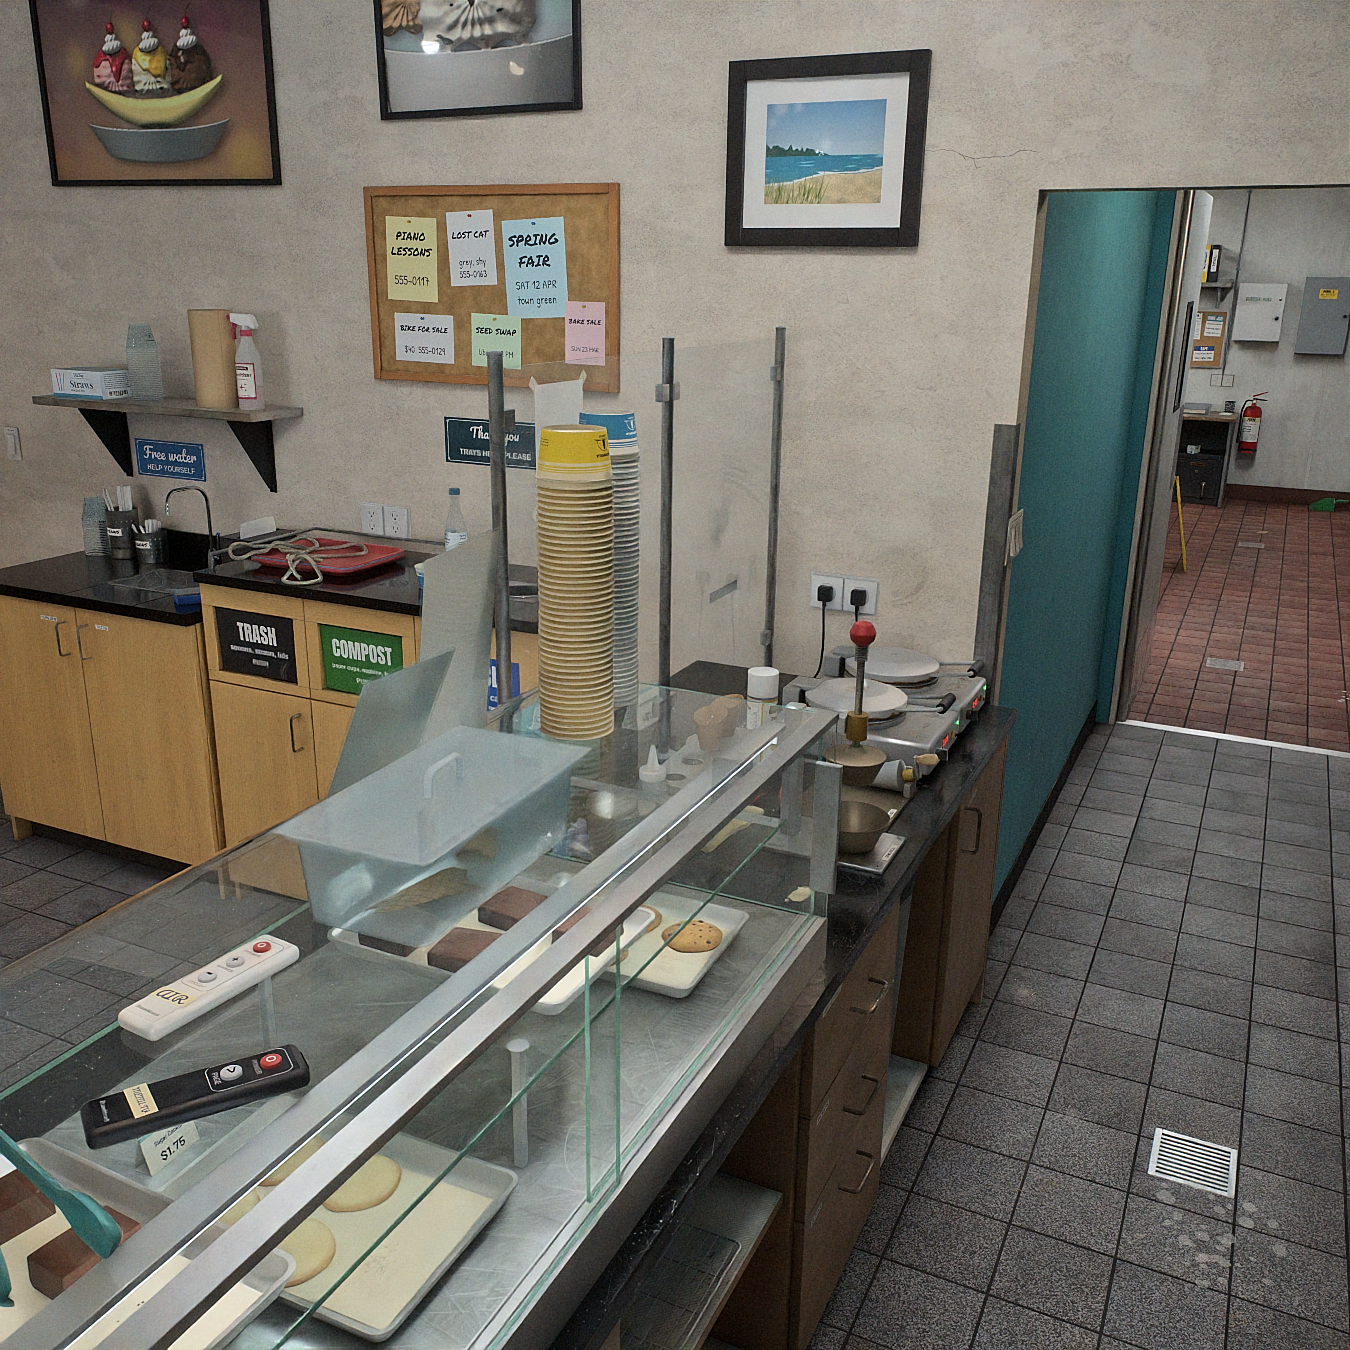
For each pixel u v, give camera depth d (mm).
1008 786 3593
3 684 3959
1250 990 3404
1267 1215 2589
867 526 3146
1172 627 6937
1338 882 4023
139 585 3941
